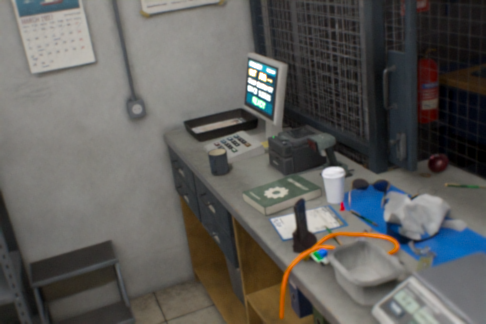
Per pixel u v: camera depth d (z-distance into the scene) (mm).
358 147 2221
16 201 2790
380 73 1993
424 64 3308
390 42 3330
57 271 2720
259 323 2332
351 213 1859
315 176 2177
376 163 2114
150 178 3021
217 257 3286
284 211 1934
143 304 3140
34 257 2914
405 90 1934
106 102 2807
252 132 2769
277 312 2132
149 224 3103
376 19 1918
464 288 1261
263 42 2944
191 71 2923
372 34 1931
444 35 3462
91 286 3087
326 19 3124
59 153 2797
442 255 1562
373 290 1375
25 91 2648
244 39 2979
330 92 3280
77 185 2882
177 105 2952
